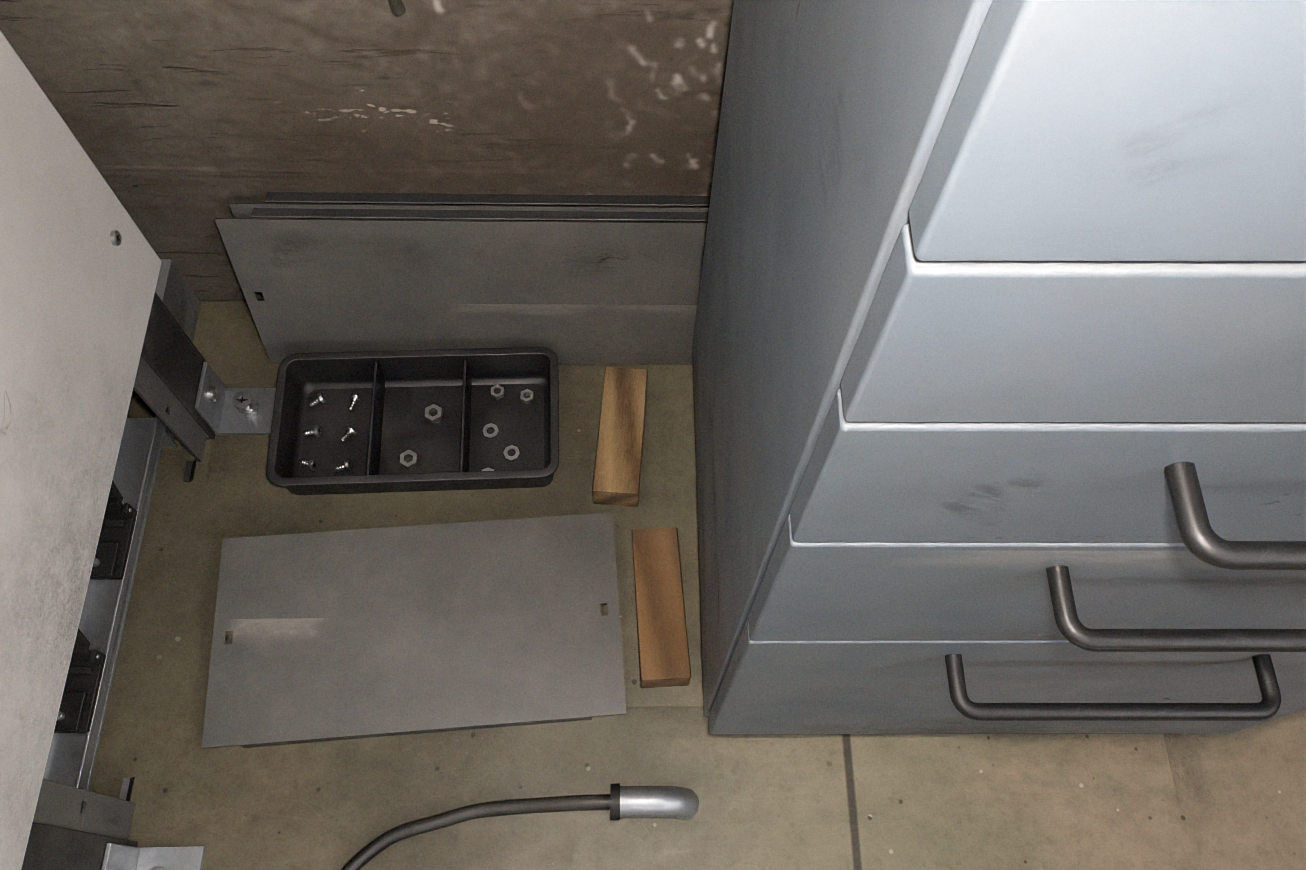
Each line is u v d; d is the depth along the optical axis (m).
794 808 0.915
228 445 1.047
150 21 0.778
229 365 1.085
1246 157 0.222
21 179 0.692
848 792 0.921
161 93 0.844
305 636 0.951
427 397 1.071
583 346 1.071
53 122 0.730
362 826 0.900
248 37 0.792
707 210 0.957
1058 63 0.197
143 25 0.781
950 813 0.916
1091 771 0.935
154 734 0.928
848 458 0.360
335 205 0.946
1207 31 0.191
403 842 0.895
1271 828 0.919
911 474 0.374
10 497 0.679
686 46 0.803
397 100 0.852
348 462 1.027
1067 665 0.646
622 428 1.045
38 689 0.712
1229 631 0.459
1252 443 0.353
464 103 0.855
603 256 0.977
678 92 0.846
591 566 0.985
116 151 0.905
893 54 0.267
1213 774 0.937
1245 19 0.189
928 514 0.410
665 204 0.957
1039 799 0.923
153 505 1.018
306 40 0.795
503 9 0.770
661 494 1.036
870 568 0.470
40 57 0.809
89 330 0.777
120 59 0.811
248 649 0.944
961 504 0.401
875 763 0.932
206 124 0.876
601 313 1.035
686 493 1.037
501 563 0.984
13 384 0.682
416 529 0.996
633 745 0.934
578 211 0.955
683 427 1.068
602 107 0.861
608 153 0.911
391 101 0.853
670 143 0.901
